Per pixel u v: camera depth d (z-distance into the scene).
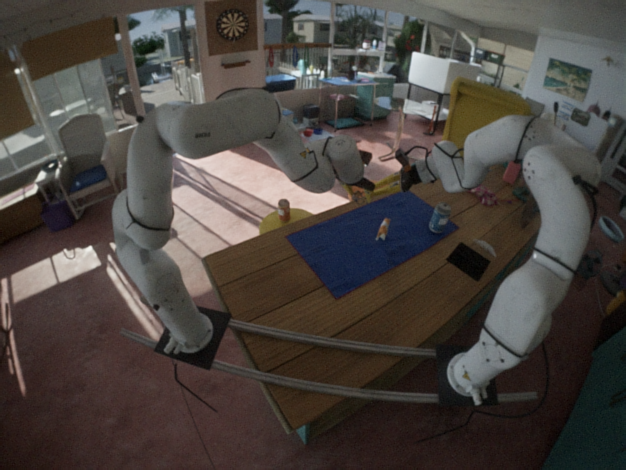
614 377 0.924
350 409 1.258
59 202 2.305
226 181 3.040
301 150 0.552
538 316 0.305
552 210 0.300
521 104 1.976
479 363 0.505
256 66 3.432
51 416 1.054
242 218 2.547
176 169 3.284
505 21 3.749
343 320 0.770
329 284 0.865
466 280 0.880
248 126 0.394
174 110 0.350
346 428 1.266
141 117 0.377
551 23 2.803
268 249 0.972
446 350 0.664
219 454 1.121
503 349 0.364
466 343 1.631
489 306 1.847
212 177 3.111
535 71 4.472
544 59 4.145
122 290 1.860
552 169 0.283
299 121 4.448
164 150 0.408
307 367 0.662
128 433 1.114
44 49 1.692
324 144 0.647
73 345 1.450
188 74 4.878
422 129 4.646
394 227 1.079
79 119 2.293
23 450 0.845
